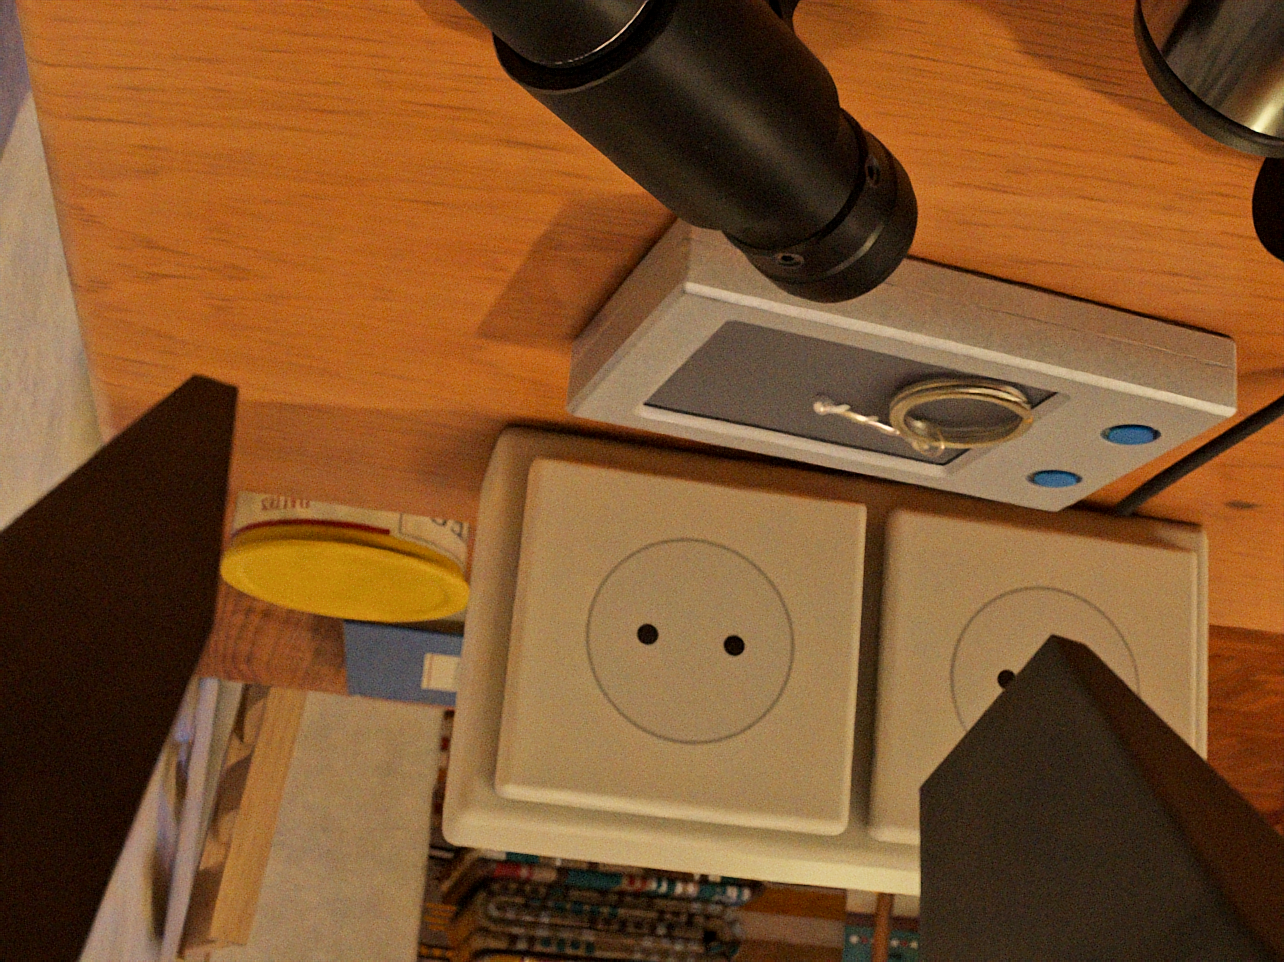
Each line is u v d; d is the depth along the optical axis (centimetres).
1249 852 6.2
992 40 31.1
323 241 40.4
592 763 46.2
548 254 40.1
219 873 178.7
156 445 5.8
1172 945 6.0
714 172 26.3
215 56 33.6
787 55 26.1
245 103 35.1
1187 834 6.1
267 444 52.7
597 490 48.3
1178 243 37.0
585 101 24.6
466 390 47.7
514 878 255.5
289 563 97.4
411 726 263.8
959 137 34.1
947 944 7.3
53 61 34.1
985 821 7.3
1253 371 42.4
